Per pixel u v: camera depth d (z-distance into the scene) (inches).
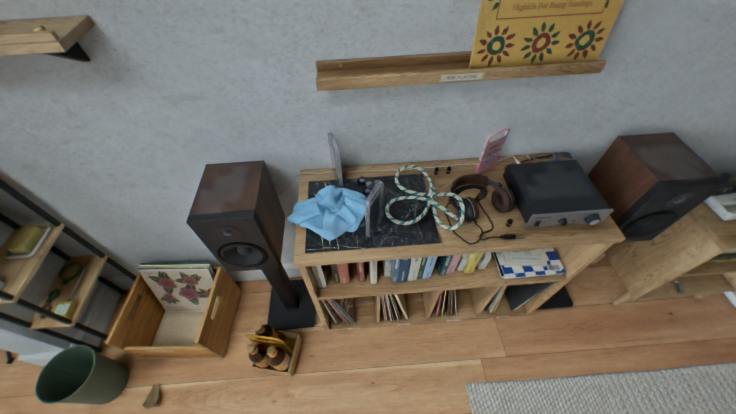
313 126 36.30
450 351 55.72
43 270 49.56
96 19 26.19
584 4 26.56
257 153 38.95
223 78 31.00
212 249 35.87
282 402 51.68
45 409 52.05
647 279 51.39
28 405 52.48
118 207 45.20
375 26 28.13
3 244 43.28
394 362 54.88
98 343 57.94
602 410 49.39
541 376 52.89
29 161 37.51
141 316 55.06
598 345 55.61
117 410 51.66
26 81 29.90
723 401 49.66
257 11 26.54
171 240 52.78
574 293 61.54
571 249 40.78
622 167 37.27
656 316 58.39
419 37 29.16
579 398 50.51
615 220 38.89
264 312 61.03
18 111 32.29
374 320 53.25
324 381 53.39
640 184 35.08
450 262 40.47
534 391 51.25
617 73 33.55
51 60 28.54
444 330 57.96
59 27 24.41
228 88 31.87
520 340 56.50
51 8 25.36
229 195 33.53
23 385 54.37
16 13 25.47
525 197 34.34
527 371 53.42
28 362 54.03
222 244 35.18
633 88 35.18
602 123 38.93
